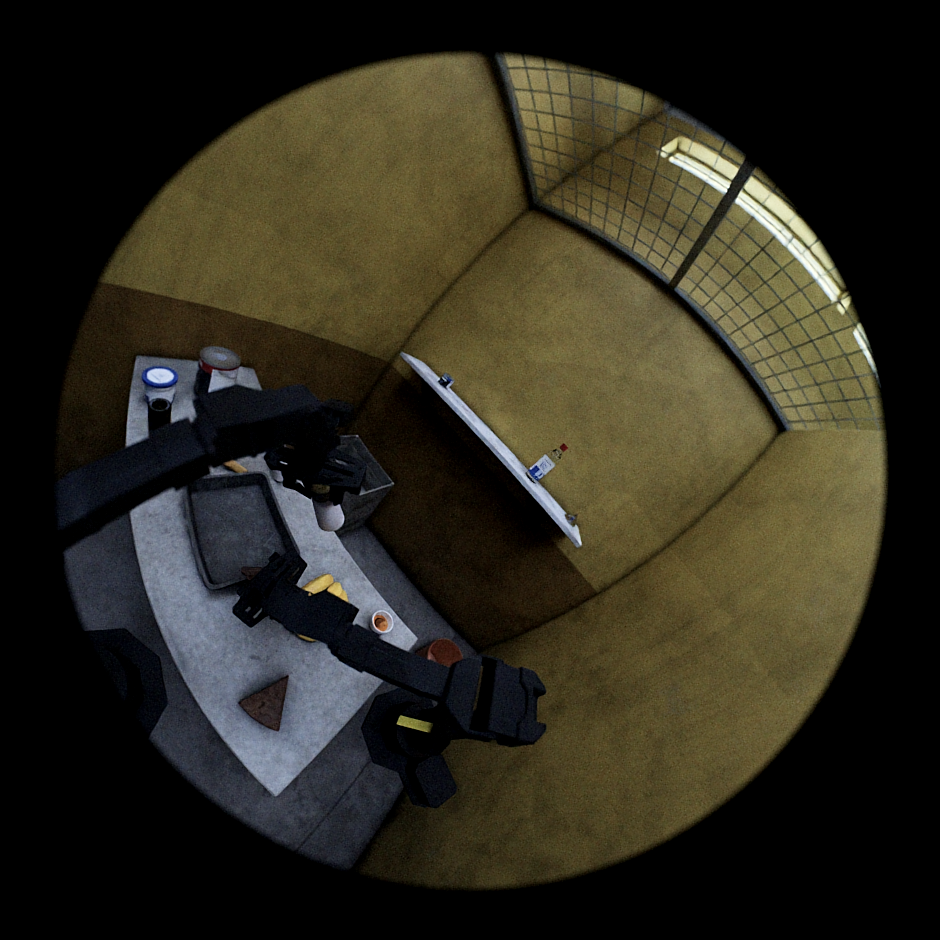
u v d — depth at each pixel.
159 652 0.354
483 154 0.570
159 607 0.195
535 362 1.173
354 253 0.735
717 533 0.751
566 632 1.109
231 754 0.303
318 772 0.457
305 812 0.285
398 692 0.428
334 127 0.252
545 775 0.415
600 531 1.162
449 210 0.793
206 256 0.338
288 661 0.330
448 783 0.271
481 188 0.746
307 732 0.247
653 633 0.670
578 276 0.995
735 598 0.470
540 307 1.108
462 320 1.285
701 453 0.899
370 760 0.627
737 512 0.709
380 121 0.297
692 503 0.945
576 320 1.051
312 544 0.574
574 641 0.996
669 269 0.786
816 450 0.412
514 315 1.169
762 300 0.578
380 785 0.541
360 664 0.195
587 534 1.191
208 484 0.401
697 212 0.596
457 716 0.172
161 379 0.342
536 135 0.528
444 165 0.562
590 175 0.781
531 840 0.211
